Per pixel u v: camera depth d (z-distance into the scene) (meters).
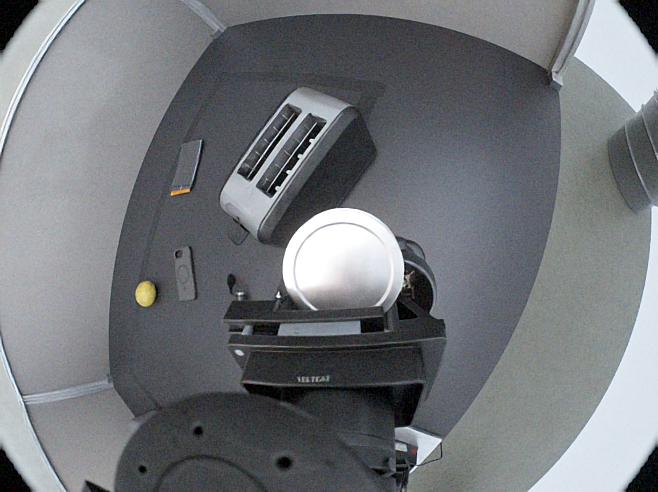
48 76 0.197
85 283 0.683
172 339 0.664
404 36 0.492
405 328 0.138
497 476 0.878
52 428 0.282
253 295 0.572
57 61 0.195
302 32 0.593
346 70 0.536
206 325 0.616
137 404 0.766
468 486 0.938
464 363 0.421
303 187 0.368
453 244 0.447
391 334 0.107
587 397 0.728
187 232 0.656
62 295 0.567
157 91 0.683
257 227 0.374
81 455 0.317
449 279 0.446
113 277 0.819
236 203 0.387
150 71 0.598
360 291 0.150
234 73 0.660
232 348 0.116
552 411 0.838
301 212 0.408
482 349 0.412
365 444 0.074
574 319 0.878
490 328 0.411
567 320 0.898
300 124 0.364
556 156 0.369
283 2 0.545
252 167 0.419
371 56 0.518
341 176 0.436
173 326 0.662
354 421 0.082
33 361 0.367
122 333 0.786
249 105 0.620
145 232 0.735
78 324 0.661
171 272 0.672
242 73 0.647
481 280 0.425
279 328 0.133
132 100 0.605
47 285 0.484
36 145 0.295
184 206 0.668
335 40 0.554
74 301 0.633
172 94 0.754
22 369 0.279
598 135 0.795
